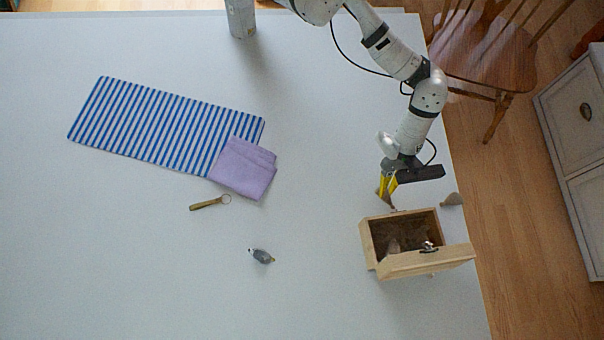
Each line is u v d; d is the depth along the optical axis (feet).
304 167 3.755
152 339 3.136
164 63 4.089
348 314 3.293
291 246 3.472
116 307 3.207
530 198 6.568
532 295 5.984
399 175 2.983
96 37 4.157
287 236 3.503
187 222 3.496
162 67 4.069
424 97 2.691
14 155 3.628
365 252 3.427
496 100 6.556
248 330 3.202
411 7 7.944
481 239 6.259
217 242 3.447
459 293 3.410
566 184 6.514
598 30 6.938
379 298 3.355
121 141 3.733
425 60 2.742
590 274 6.086
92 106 3.849
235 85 4.042
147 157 3.689
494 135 6.970
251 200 3.605
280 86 4.070
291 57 4.211
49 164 3.616
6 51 4.029
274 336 3.197
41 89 3.893
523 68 5.788
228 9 3.892
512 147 6.902
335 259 3.454
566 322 5.868
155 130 3.795
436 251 2.824
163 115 3.859
